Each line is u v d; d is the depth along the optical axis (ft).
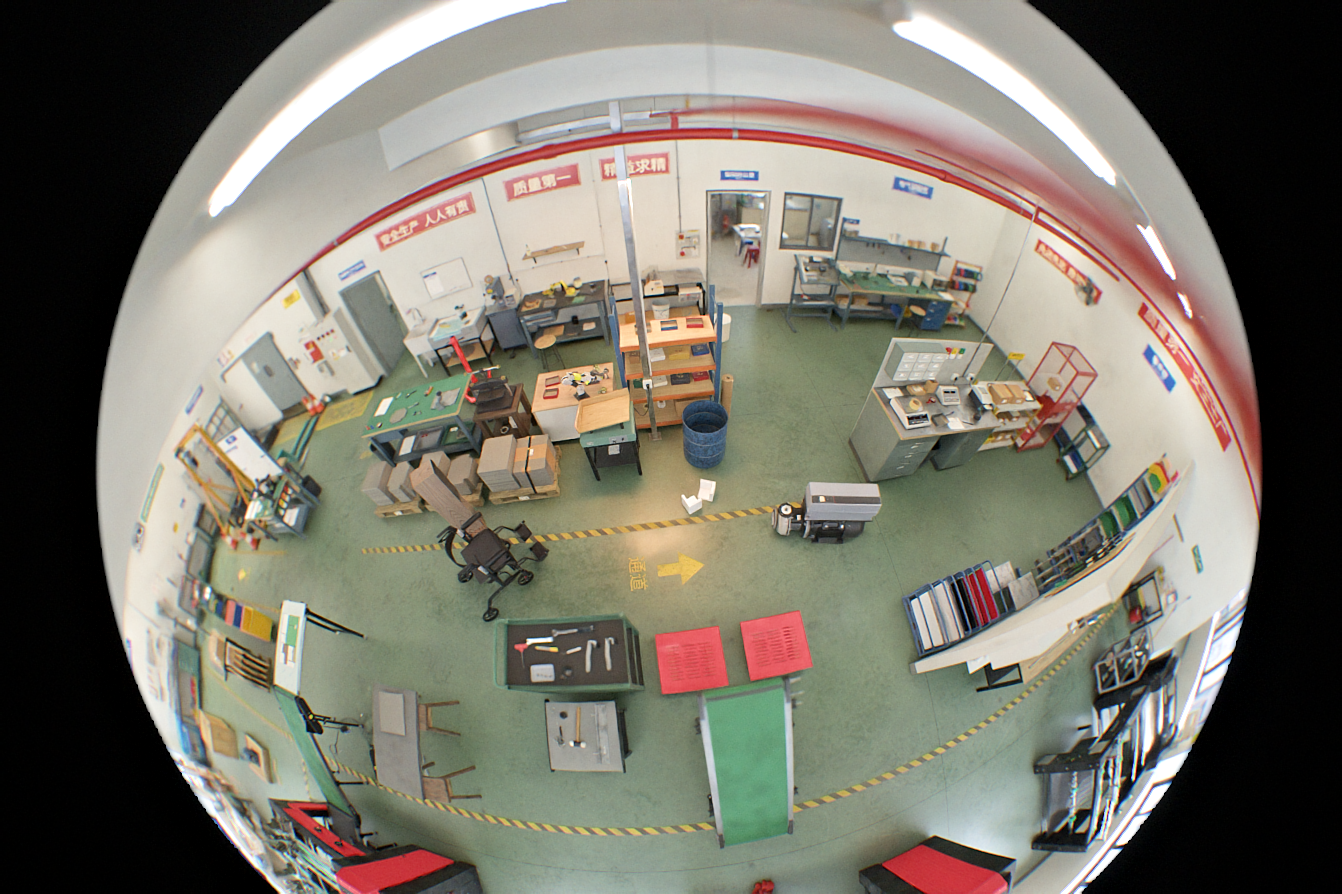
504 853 5.405
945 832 4.775
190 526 8.029
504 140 8.293
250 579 9.657
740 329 17.756
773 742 5.863
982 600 7.799
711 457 12.413
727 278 21.277
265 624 7.845
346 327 13.969
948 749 6.605
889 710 7.786
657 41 2.650
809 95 3.644
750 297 19.743
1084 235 0.294
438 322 15.780
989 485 11.793
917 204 13.257
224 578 9.253
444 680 8.635
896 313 17.808
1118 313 6.910
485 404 12.134
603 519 11.894
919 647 8.627
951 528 10.908
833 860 5.187
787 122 10.383
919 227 14.429
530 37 1.635
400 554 11.156
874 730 7.515
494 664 6.556
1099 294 7.828
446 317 15.975
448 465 12.272
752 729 5.901
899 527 11.139
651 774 7.354
